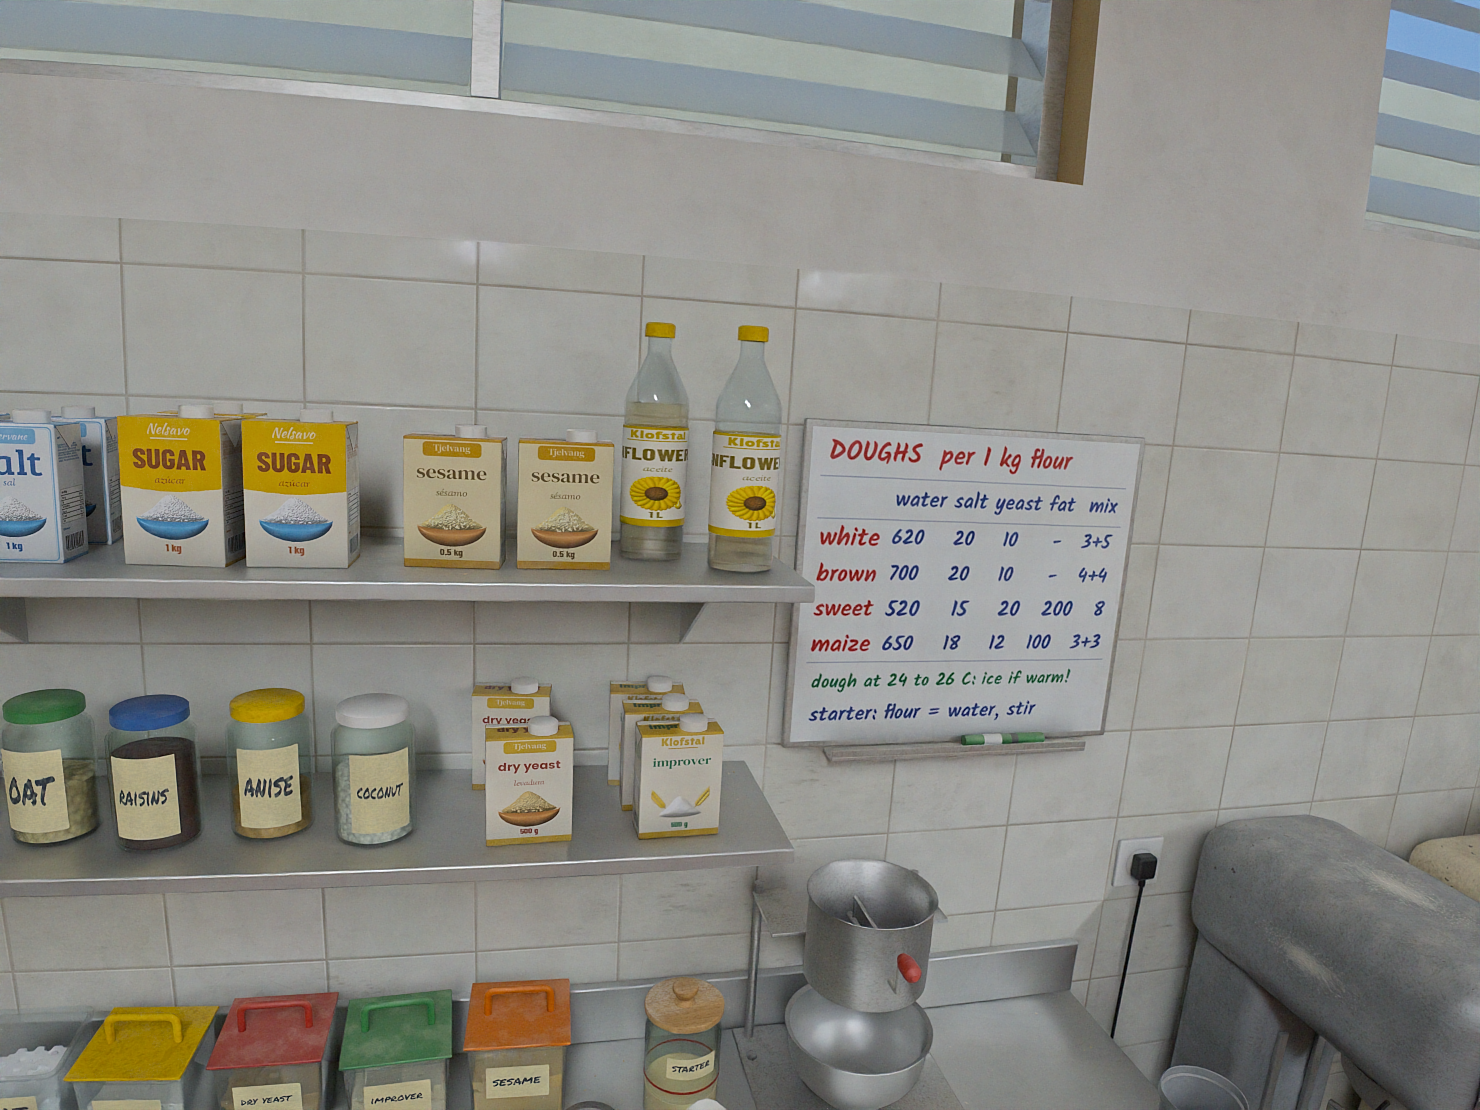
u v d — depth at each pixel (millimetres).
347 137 1031
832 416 1224
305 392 1075
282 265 1042
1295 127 1292
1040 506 1300
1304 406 1387
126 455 869
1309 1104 1417
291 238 1039
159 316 1024
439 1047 1093
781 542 1243
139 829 923
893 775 1353
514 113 1128
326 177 1034
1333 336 1375
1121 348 1298
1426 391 1436
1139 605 1390
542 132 1076
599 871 998
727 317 1168
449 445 938
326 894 1200
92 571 852
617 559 1065
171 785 932
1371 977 1115
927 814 1379
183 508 885
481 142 1063
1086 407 1304
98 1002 1160
